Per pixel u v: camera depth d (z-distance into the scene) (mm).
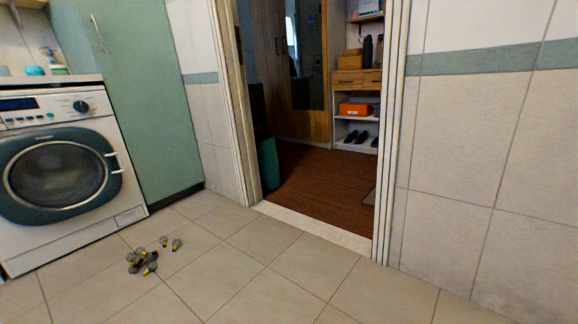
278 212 1545
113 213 1427
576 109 588
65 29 1360
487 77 661
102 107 1292
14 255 1158
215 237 1360
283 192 1798
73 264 1244
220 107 1460
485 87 671
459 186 795
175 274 1126
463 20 653
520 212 719
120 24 1304
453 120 743
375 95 2465
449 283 931
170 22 1486
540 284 753
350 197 1663
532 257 740
